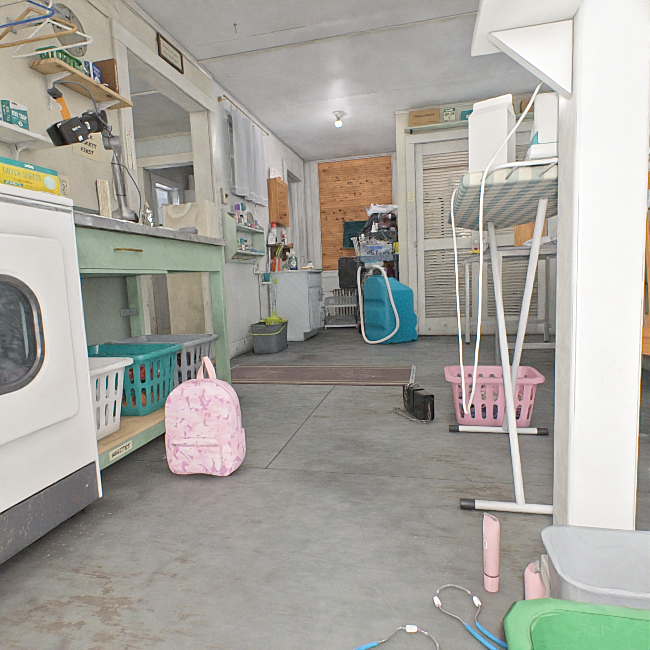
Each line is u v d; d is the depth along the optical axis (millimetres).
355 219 6212
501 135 1066
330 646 780
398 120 4539
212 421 1468
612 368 673
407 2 2740
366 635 800
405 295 4315
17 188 1056
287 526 1168
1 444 978
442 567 977
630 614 482
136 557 1062
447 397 2334
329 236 6326
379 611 856
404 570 973
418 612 850
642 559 646
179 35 2992
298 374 3051
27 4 1939
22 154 1902
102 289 2357
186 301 3913
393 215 5362
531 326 4477
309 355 3833
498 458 1539
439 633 798
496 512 1192
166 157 4947
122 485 1454
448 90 4073
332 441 1770
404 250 4678
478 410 1866
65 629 845
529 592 730
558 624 491
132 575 996
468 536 1089
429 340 4417
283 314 4811
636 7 613
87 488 1265
